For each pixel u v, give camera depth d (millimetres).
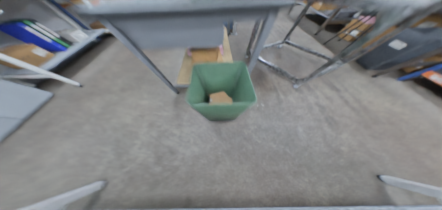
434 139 724
